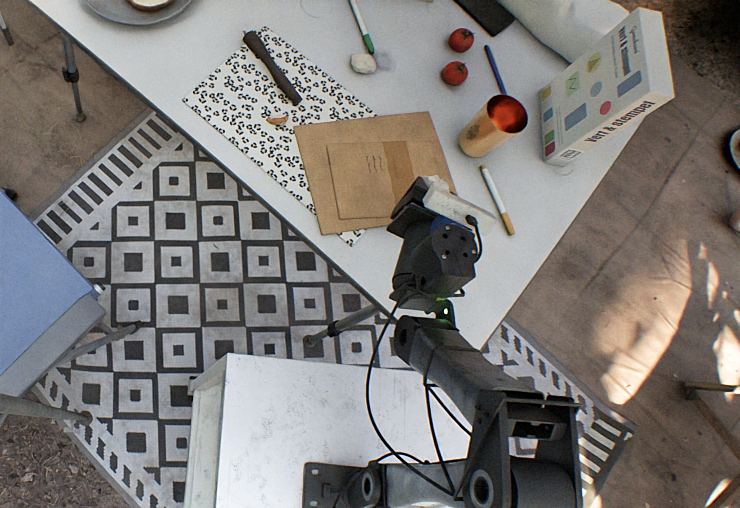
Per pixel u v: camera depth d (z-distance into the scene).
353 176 0.978
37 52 1.861
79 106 1.713
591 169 1.002
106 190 1.718
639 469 1.497
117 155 1.748
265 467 0.843
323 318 1.613
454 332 0.656
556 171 0.999
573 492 0.449
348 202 0.965
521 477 0.455
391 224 0.787
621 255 1.680
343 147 0.994
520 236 0.962
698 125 1.820
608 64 0.862
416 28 1.083
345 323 1.283
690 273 1.664
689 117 1.827
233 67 1.048
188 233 1.684
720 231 1.707
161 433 1.523
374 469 0.725
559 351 1.594
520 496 0.448
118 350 1.577
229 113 1.020
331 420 0.862
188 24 1.077
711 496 1.476
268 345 1.590
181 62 1.053
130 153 1.751
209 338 1.594
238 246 1.667
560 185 0.991
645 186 1.749
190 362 1.573
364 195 0.969
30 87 1.822
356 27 1.081
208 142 1.006
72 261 1.653
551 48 1.068
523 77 1.056
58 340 0.920
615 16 0.989
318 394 0.873
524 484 0.452
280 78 1.017
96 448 1.511
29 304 1.187
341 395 0.873
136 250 1.665
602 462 1.477
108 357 1.561
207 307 1.618
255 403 0.869
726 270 1.670
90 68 1.844
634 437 1.524
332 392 0.874
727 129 1.814
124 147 1.755
